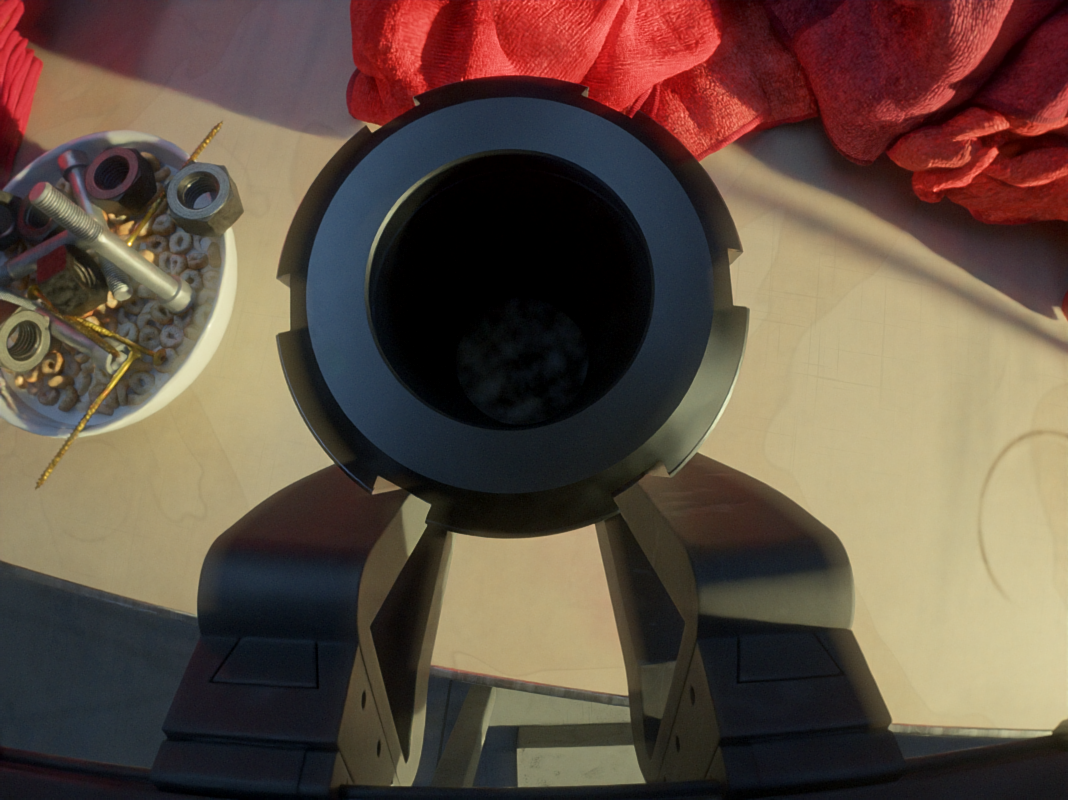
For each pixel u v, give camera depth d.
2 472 0.337
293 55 0.384
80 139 0.307
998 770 0.057
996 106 0.279
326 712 0.063
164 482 0.337
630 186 0.064
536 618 0.325
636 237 0.069
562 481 0.061
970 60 0.266
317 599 0.069
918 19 0.281
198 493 0.336
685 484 0.093
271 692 0.064
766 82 0.353
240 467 0.338
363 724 0.071
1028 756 0.061
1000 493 0.335
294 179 0.368
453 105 0.065
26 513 0.333
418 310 0.088
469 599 0.326
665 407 0.062
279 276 0.065
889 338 0.350
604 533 0.121
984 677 0.317
